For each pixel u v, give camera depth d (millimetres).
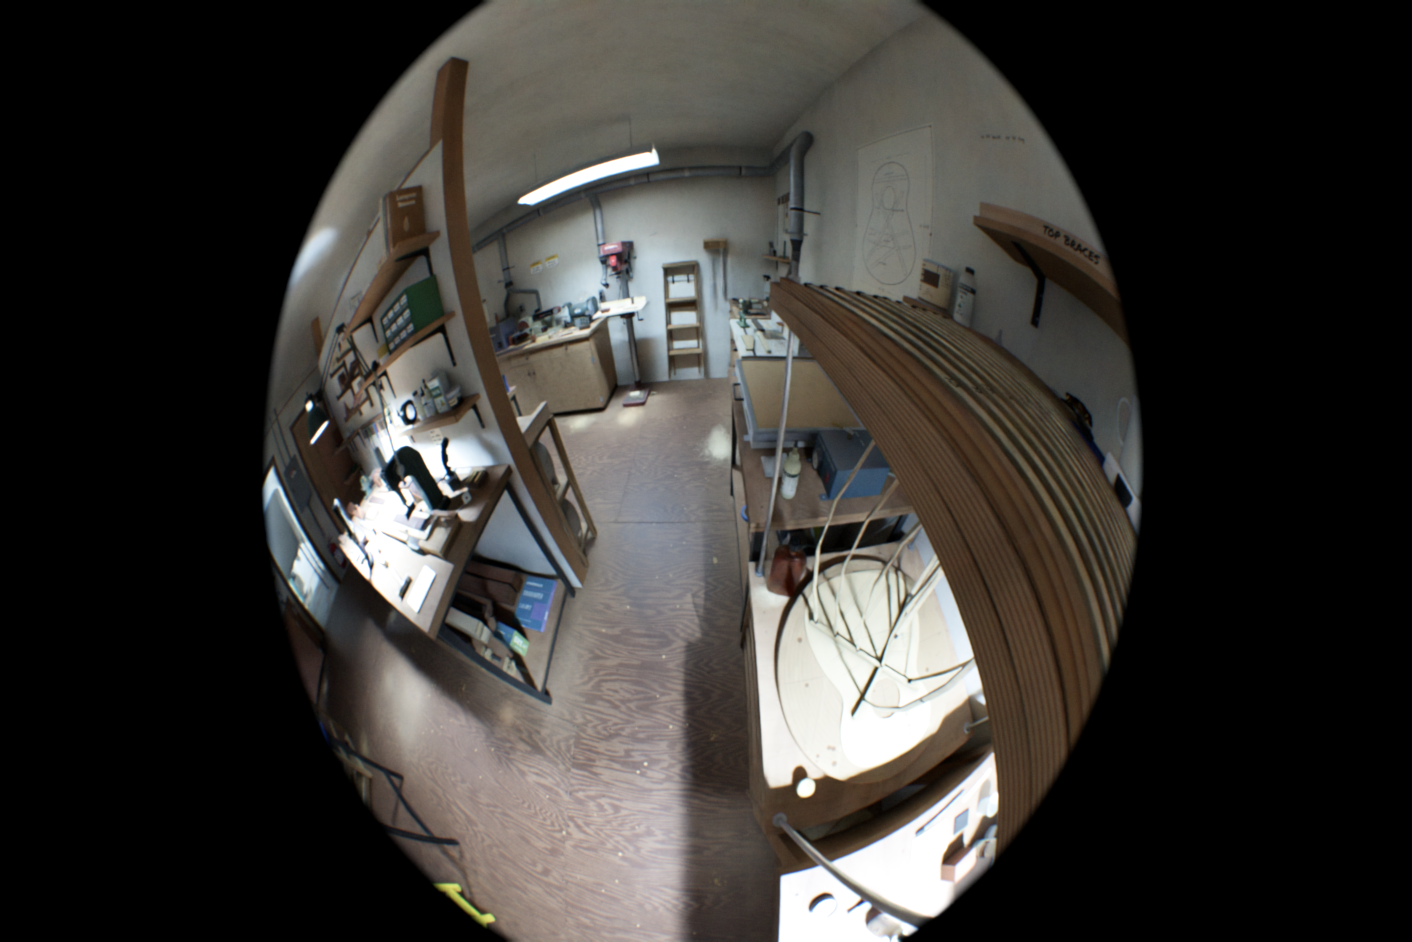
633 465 2337
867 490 787
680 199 2244
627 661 1228
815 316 231
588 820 604
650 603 1471
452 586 571
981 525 63
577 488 1571
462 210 453
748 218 2355
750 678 953
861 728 419
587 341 2531
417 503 789
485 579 1260
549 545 1287
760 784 559
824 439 845
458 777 491
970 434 71
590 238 2425
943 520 86
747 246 2539
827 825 472
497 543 1333
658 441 2560
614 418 2915
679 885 400
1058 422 97
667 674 1184
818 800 334
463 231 495
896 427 126
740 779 798
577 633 1321
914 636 542
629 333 2864
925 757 307
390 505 697
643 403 3046
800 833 313
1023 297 229
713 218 2370
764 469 922
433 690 810
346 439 678
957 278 460
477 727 781
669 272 2719
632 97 874
